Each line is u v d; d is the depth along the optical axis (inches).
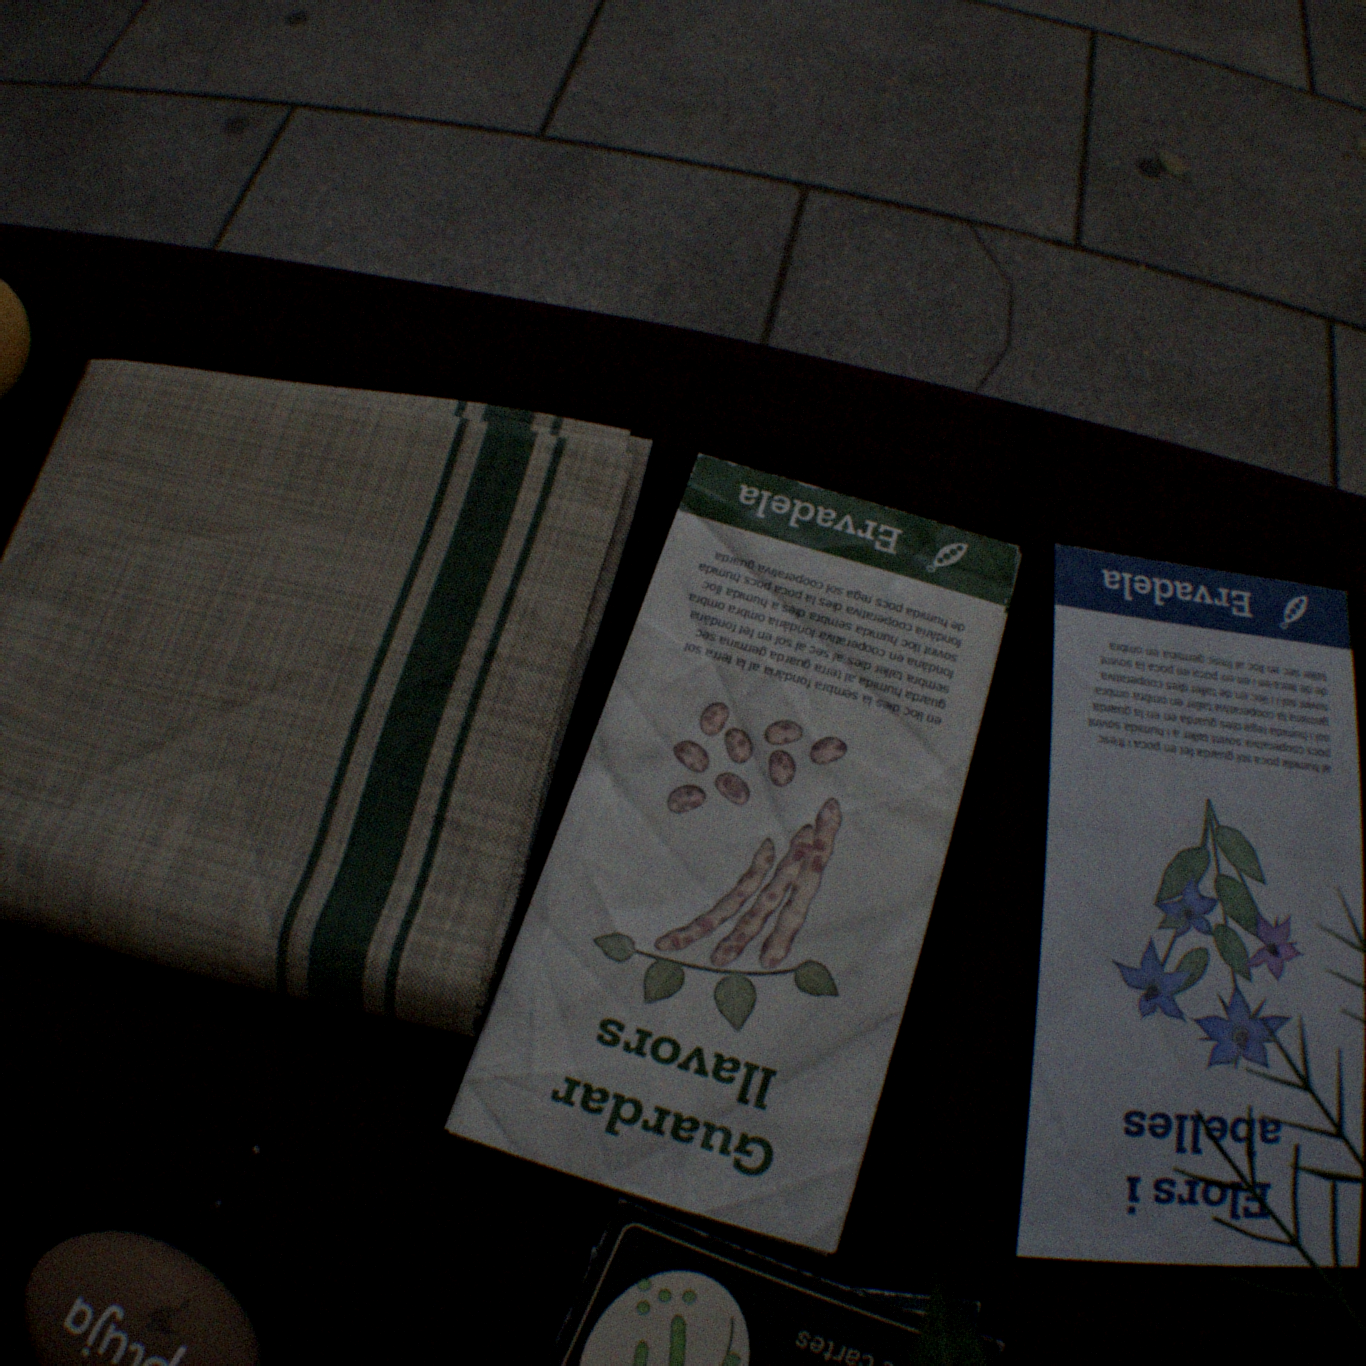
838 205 56.81
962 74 60.65
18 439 17.00
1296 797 15.24
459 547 16.11
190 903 13.96
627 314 54.07
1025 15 62.90
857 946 14.21
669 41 61.01
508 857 14.52
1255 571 16.52
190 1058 13.86
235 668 15.44
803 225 56.28
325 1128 13.62
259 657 15.50
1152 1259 13.11
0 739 14.90
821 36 61.44
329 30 61.35
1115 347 54.10
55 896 14.02
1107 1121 13.72
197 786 14.84
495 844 14.58
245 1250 13.06
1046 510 16.78
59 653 15.46
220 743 15.06
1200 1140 13.62
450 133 58.23
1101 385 53.27
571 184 56.97
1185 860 14.91
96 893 13.98
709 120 58.76
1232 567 16.53
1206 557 16.58
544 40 60.93
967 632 15.71
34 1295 12.05
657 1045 13.77
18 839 14.24
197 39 61.29
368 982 13.67
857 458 17.02
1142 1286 13.05
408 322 17.78
